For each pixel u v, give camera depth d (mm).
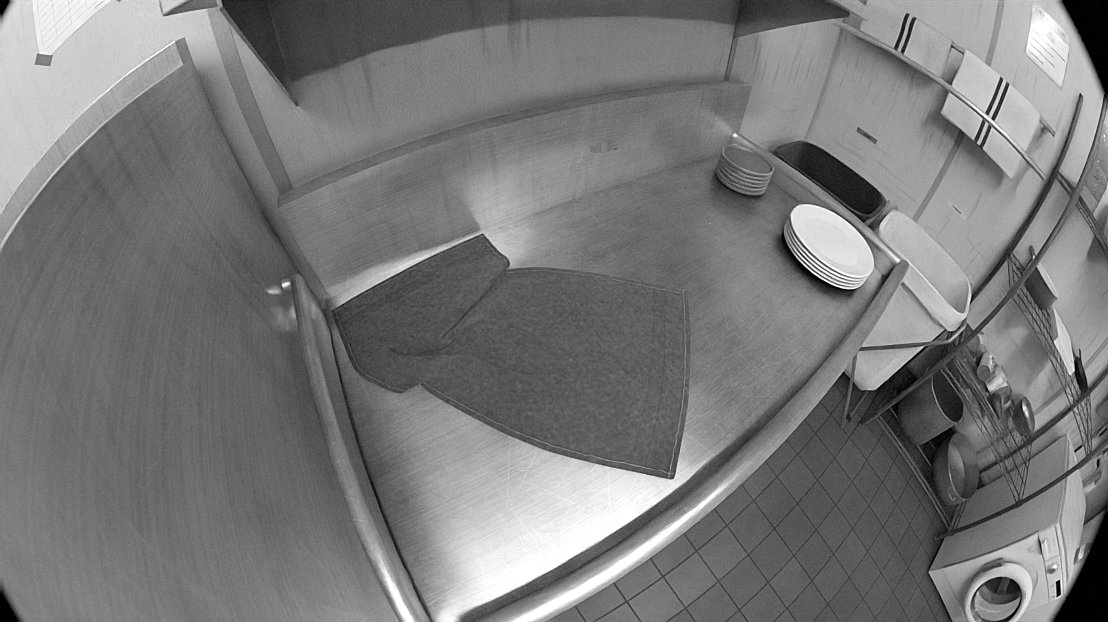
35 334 53
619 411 562
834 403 1380
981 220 713
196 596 93
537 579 412
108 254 125
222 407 221
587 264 767
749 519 1122
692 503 405
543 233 830
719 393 575
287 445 304
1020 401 542
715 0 681
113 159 132
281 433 304
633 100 766
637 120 818
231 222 356
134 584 58
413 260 788
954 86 550
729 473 424
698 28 734
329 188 569
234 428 225
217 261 295
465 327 663
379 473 505
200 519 135
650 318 672
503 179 760
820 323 654
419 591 396
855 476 1143
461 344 647
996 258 678
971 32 377
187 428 165
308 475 316
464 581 409
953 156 750
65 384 69
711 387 583
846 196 1293
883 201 1075
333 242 647
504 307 687
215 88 367
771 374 590
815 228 772
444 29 514
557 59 659
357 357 632
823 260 683
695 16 702
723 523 1128
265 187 537
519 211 849
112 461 86
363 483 461
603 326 664
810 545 1005
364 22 438
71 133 172
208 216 294
